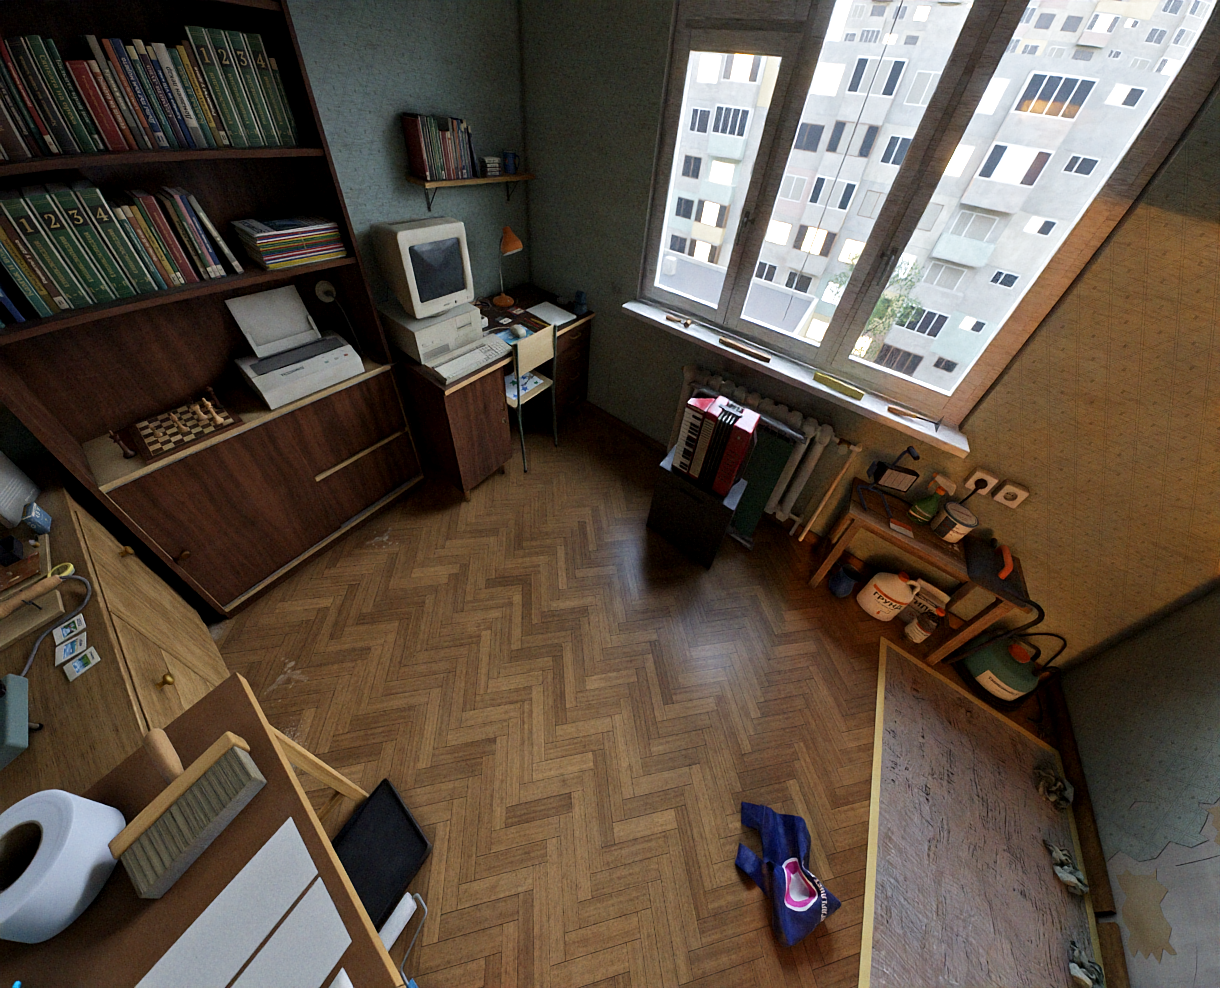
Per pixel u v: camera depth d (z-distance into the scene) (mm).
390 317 1762
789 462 1975
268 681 1483
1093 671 1622
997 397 1469
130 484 1193
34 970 493
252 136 1169
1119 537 1428
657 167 1908
